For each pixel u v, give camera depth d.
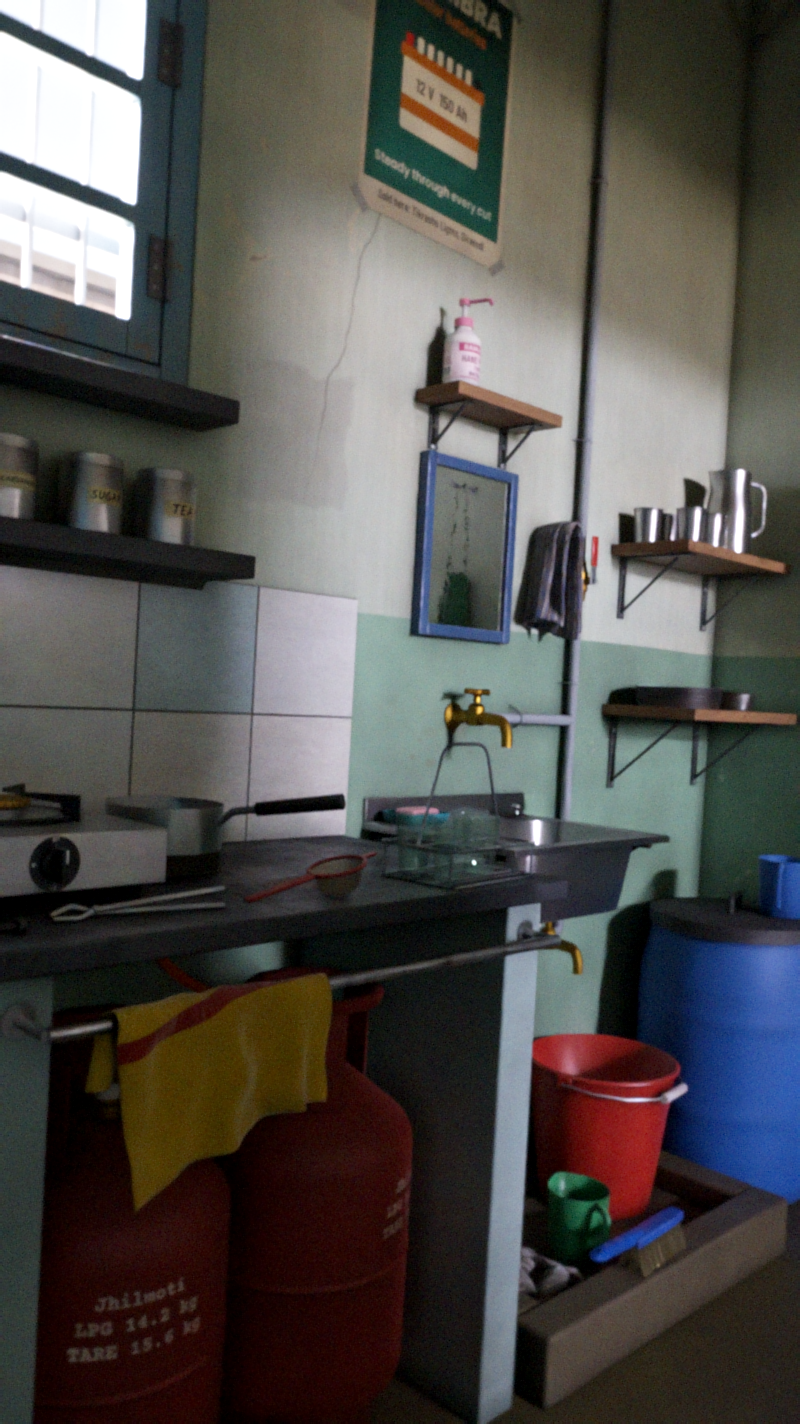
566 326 2.338
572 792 2.441
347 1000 1.533
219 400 1.623
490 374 2.180
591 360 2.360
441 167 2.053
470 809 2.196
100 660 1.613
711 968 2.355
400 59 1.968
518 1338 1.686
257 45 1.755
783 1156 2.345
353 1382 1.496
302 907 1.298
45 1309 1.210
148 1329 1.238
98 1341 1.215
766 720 2.544
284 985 1.215
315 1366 1.471
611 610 2.506
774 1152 2.337
